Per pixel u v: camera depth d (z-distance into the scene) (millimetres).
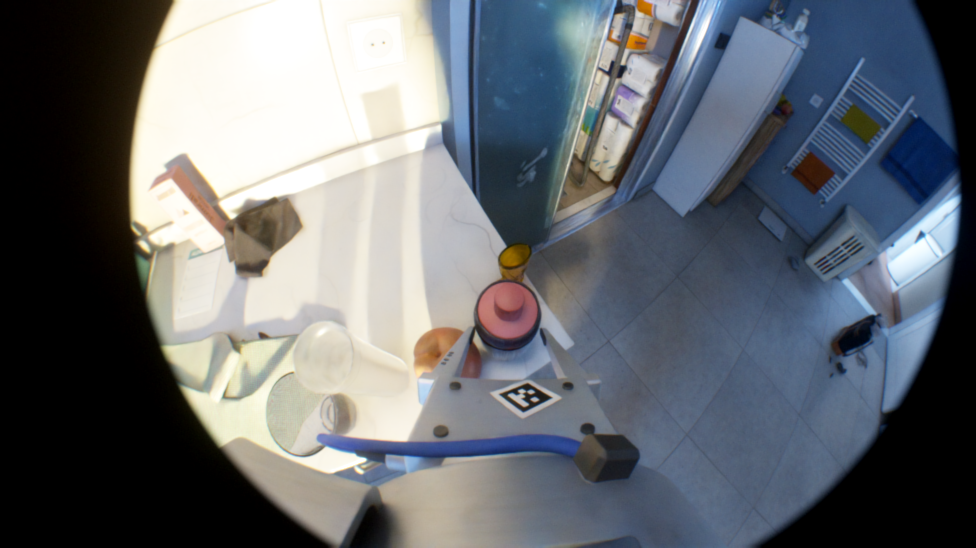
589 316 1173
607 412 865
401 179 469
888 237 1087
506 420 84
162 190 160
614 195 1766
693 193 1604
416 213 422
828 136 1376
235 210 313
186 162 213
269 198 358
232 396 146
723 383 959
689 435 788
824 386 877
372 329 280
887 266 1695
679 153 1603
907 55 696
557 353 179
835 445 598
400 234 388
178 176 186
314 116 356
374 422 203
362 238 368
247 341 202
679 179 1666
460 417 83
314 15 259
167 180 164
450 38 426
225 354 168
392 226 395
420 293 331
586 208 1649
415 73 433
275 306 253
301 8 240
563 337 323
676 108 1223
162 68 125
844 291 1411
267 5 203
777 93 1081
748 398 893
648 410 875
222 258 262
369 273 332
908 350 746
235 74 221
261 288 261
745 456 683
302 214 368
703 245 1583
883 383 784
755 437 743
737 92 1154
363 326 279
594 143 1677
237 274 248
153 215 183
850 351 1022
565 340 320
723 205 1913
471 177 724
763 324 1198
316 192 407
